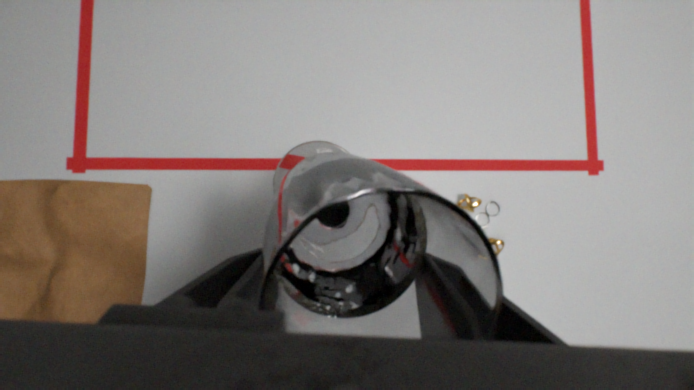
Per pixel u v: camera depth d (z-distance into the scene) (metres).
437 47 0.431
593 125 0.441
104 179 0.391
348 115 0.417
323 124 0.414
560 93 0.441
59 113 0.391
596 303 0.428
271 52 0.414
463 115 0.429
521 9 0.443
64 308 0.354
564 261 0.428
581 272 0.428
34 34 0.394
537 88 0.438
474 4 0.439
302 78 0.416
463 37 0.435
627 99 0.447
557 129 0.437
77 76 0.395
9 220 0.371
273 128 0.409
